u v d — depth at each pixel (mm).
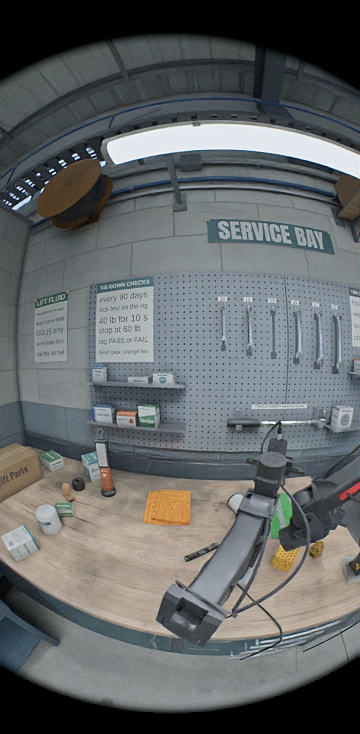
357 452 663
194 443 793
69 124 794
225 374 742
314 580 231
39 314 907
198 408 775
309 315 653
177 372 776
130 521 552
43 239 871
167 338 770
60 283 869
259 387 722
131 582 312
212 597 138
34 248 889
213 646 221
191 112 390
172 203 724
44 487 660
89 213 627
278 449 397
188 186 675
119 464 880
